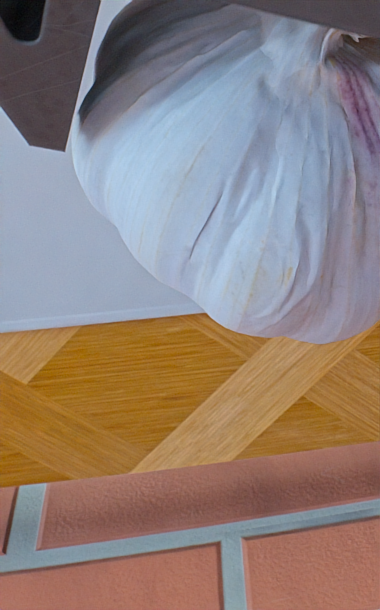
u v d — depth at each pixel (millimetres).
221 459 446
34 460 424
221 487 533
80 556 487
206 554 488
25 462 423
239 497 526
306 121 89
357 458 554
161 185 90
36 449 421
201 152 88
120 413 421
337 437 454
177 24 95
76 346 400
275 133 89
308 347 425
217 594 463
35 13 86
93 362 405
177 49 94
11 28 82
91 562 483
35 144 94
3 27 81
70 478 433
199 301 98
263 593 464
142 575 475
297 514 513
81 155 98
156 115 92
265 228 89
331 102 90
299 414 443
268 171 89
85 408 416
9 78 86
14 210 363
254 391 431
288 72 88
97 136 96
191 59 93
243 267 90
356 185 91
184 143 89
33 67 85
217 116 88
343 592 463
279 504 520
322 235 90
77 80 87
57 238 372
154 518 512
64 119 91
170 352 411
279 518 511
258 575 474
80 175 101
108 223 374
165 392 421
